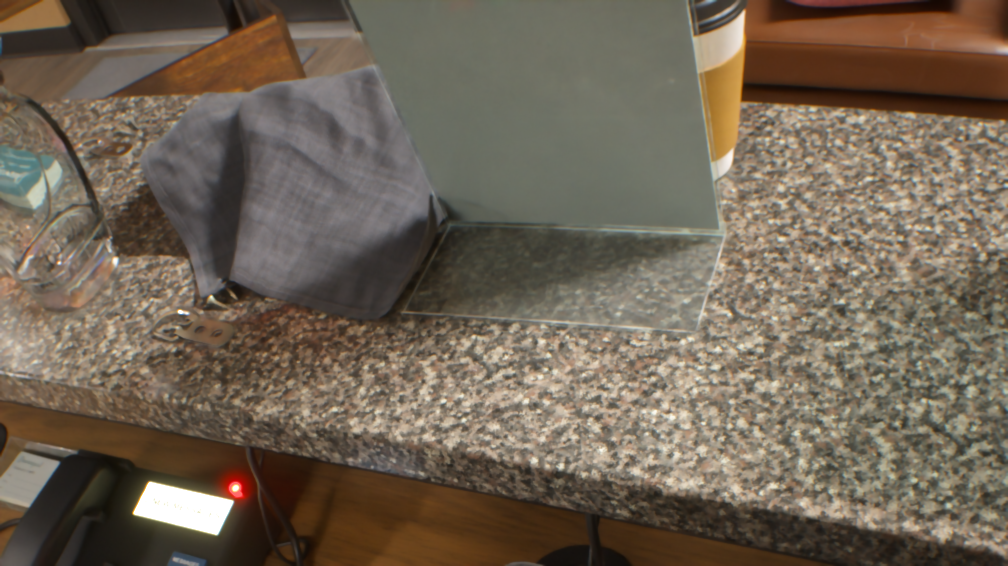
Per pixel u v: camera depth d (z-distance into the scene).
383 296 0.543
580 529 0.789
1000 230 0.467
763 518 0.415
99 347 0.584
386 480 0.867
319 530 0.853
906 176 0.504
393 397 0.498
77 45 3.470
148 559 0.818
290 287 0.568
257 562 0.834
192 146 0.593
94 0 3.384
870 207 0.497
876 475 0.405
